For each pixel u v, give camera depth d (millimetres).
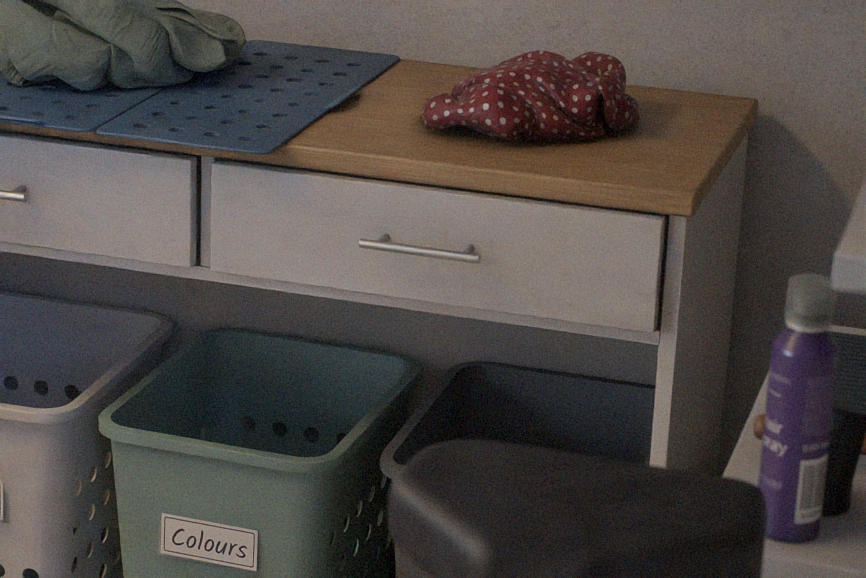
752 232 2656
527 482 1427
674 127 2441
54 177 2404
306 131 2367
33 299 2910
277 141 2312
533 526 1366
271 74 2576
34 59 2435
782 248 2651
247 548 2527
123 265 2436
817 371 1647
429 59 2707
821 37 2558
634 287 2248
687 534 1364
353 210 2312
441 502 1397
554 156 2314
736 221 2594
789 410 1660
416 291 2320
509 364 2757
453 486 1417
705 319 2455
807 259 2646
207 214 2386
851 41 2549
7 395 2959
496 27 2669
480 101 2331
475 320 2766
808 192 2620
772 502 1689
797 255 2648
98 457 2703
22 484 2612
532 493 1411
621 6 2615
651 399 2703
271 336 2816
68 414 2570
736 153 2516
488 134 2352
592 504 1399
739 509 1401
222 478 2509
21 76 2475
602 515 1385
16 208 2430
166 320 2855
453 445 1478
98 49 2445
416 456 1468
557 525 1369
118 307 2893
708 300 2457
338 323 2823
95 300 2917
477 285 2298
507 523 1369
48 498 2616
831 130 2588
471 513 1380
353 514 2614
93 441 2676
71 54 2438
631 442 2725
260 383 2836
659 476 1444
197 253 2448
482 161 2286
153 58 2450
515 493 1410
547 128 2342
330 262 2339
